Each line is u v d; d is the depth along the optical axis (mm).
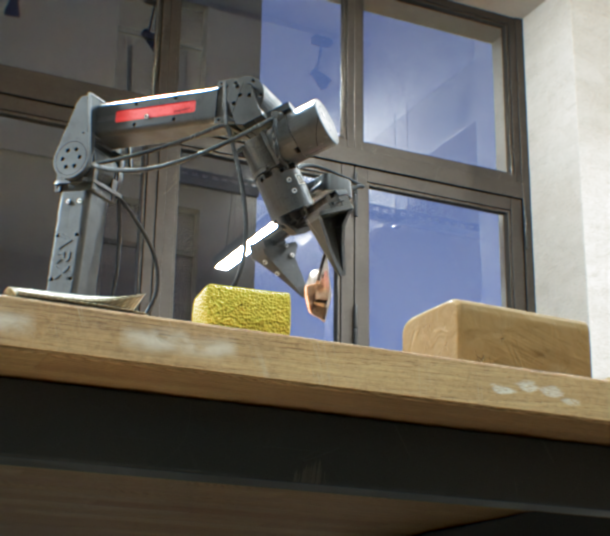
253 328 980
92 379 951
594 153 4635
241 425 1007
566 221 4614
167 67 4332
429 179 4667
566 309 4535
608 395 1085
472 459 1091
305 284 1586
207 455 988
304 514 1651
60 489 1478
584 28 4793
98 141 1683
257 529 1811
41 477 1396
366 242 4478
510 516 1611
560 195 4673
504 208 4789
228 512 1644
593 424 1078
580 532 1475
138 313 926
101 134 1672
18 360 900
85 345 896
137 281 4067
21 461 941
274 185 1546
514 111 4946
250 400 1011
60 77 4155
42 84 4105
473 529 1685
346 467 1037
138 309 4041
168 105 1638
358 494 1069
